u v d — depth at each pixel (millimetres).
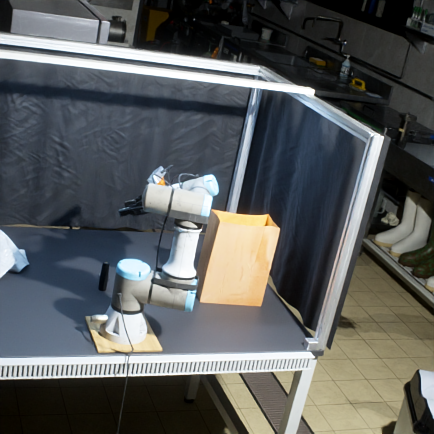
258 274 2434
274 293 2589
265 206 2741
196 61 2631
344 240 2166
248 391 3365
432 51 5258
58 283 2348
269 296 2560
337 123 2227
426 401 2651
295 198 2538
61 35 2664
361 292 4591
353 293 4555
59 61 2104
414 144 4944
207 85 2725
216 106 2779
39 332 2067
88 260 2539
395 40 5683
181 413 3117
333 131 2339
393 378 3715
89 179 2725
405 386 2876
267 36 7492
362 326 4174
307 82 5651
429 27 4993
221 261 2380
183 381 3337
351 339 4008
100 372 2012
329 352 3833
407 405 2779
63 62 2109
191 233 2015
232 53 6886
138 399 3147
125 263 2070
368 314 4328
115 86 2621
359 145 2199
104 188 2754
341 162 2286
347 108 5323
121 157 2723
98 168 2720
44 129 2591
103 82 2603
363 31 6107
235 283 2422
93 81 2581
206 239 2441
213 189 2272
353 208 2131
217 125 2810
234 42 6909
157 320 2260
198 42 7736
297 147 2565
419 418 2645
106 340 2083
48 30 2642
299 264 2486
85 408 3017
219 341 2218
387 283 4797
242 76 2767
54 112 2576
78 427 2898
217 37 7202
